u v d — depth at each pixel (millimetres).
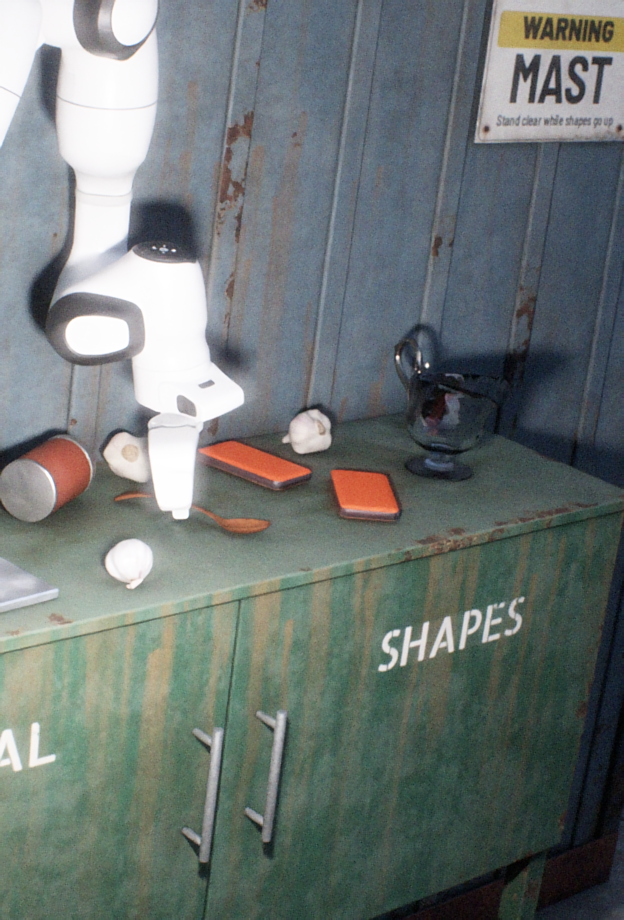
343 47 2507
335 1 2471
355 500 2375
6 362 2311
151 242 2171
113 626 2017
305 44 2462
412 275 2736
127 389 2453
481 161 2755
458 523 2394
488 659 2489
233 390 2184
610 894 3571
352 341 2698
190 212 2427
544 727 2627
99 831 2115
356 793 2397
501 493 2520
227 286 2500
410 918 3220
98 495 2331
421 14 2581
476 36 2656
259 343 2581
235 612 2147
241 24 2373
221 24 2360
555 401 3047
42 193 2265
